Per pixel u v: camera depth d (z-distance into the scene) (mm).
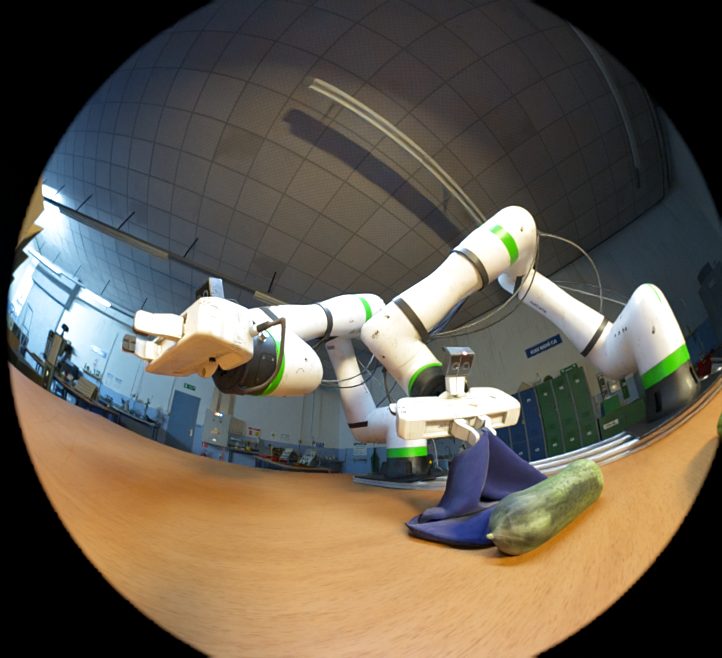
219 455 4821
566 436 2263
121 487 80
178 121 1167
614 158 1208
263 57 854
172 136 1311
